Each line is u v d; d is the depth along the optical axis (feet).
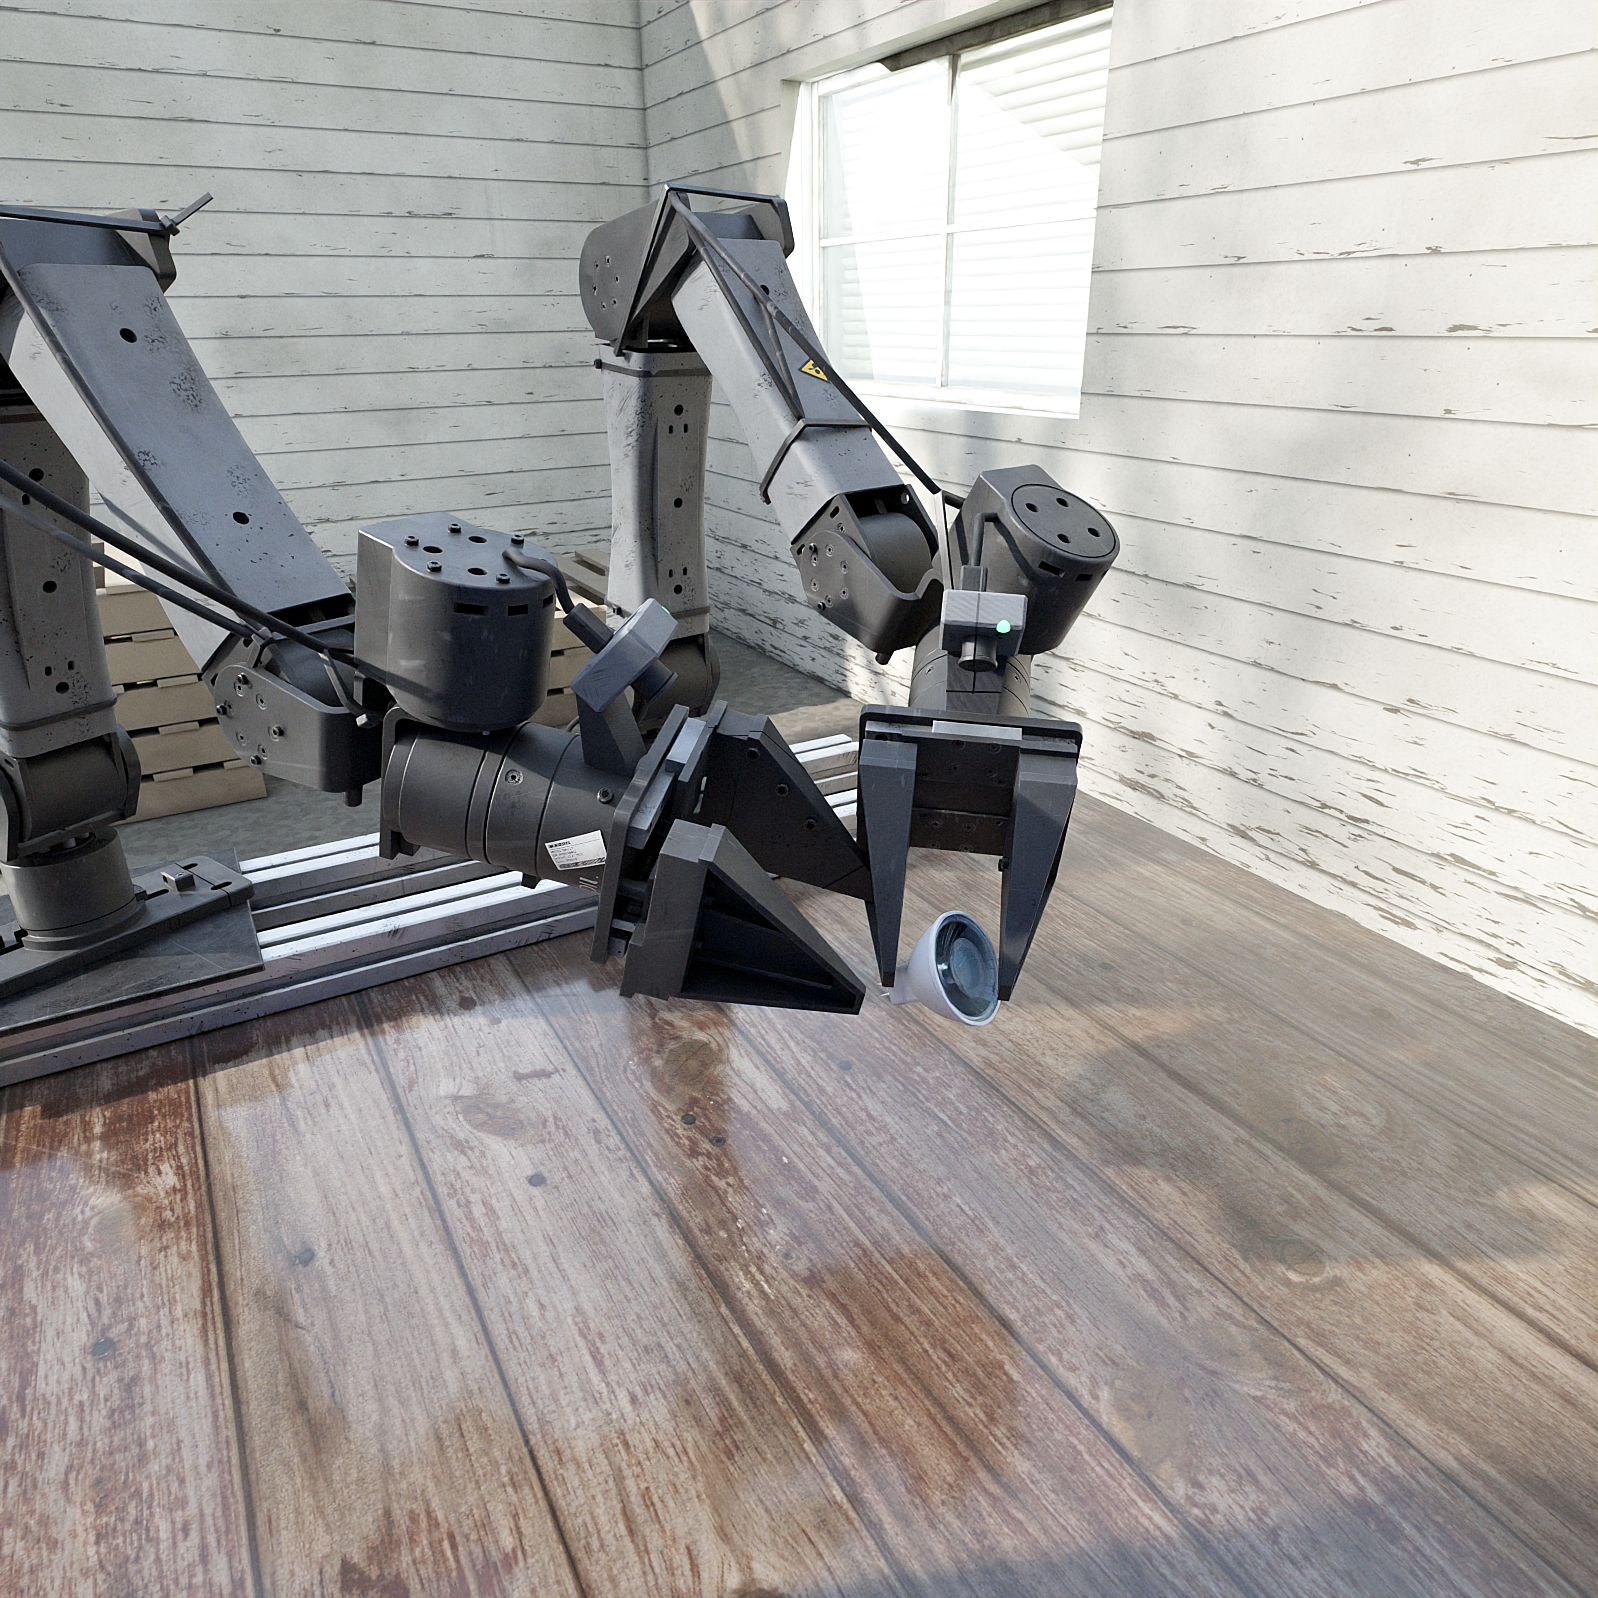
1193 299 8.218
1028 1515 1.345
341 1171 1.904
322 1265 1.715
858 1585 1.274
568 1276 1.689
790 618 14.592
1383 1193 1.826
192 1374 1.540
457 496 15.687
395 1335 1.595
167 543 1.530
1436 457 6.927
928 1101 2.053
